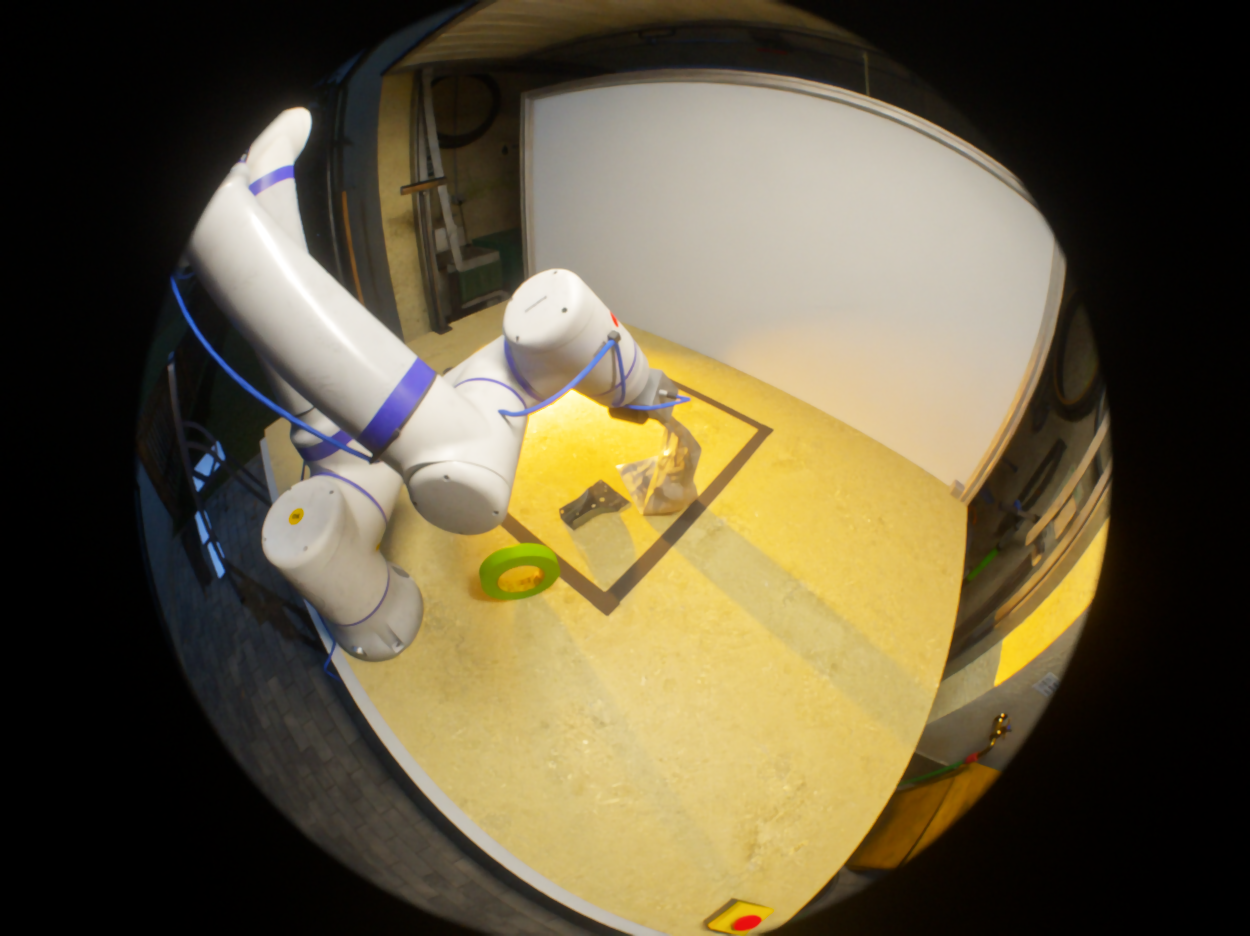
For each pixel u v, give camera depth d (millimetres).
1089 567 246
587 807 402
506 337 384
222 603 1141
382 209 1169
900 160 522
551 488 839
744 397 1118
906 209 603
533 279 382
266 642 1106
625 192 1101
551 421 1000
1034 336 483
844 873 537
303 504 412
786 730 486
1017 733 362
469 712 496
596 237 1288
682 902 259
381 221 1212
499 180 2245
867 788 375
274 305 199
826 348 986
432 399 309
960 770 490
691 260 1114
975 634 648
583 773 443
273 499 754
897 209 622
